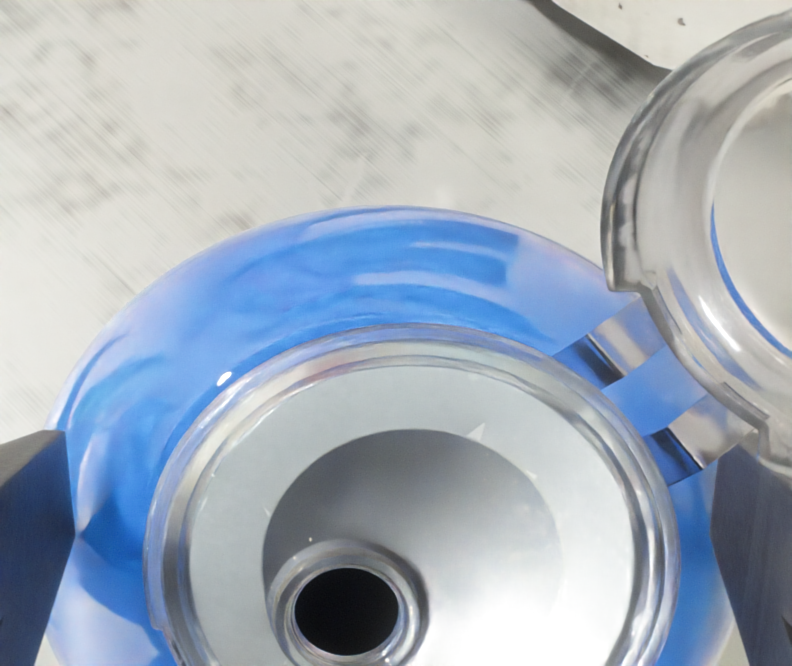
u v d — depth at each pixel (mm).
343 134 342
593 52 349
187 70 346
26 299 330
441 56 348
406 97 345
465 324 143
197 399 143
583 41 350
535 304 148
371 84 346
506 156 341
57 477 142
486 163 341
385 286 146
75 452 151
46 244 334
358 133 343
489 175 340
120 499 144
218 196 338
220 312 148
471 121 344
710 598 151
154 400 146
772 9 301
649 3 313
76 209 336
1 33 349
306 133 342
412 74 347
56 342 328
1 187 338
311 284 147
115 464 146
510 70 348
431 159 341
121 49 348
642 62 349
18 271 332
